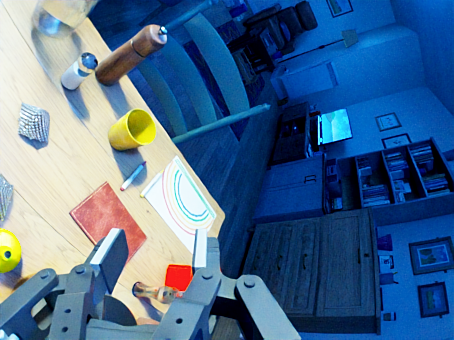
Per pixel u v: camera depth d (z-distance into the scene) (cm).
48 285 9.1
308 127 328.6
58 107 36.6
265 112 345.6
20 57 31.1
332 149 324.2
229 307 9.8
